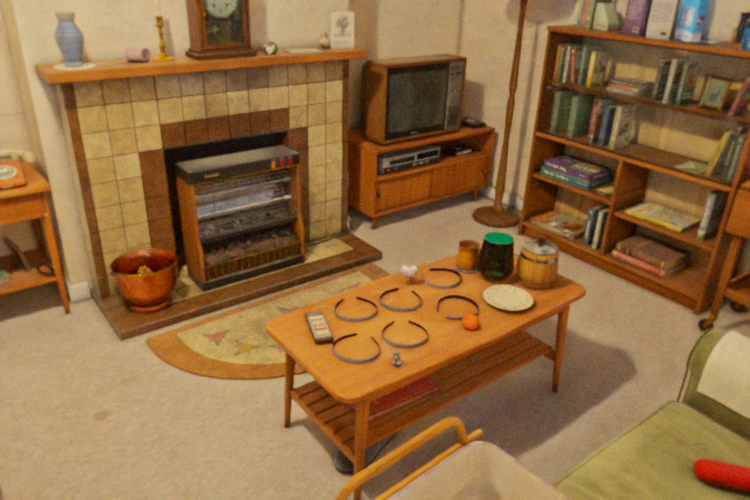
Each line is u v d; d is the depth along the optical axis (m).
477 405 2.230
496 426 2.133
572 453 2.028
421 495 0.992
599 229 3.205
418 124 3.508
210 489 1.847
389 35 3.675
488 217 3.740
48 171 2.527
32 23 2.306
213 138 2.770
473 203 4.045
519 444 2.058
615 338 2.653
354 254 3.208
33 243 2.881
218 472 1.908
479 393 2.291
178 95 2.603
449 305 2.021
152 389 2.254
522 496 1.020
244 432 2.069
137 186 2.639
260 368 2.372
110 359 2.408
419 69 3.377
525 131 3.777
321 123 3.092
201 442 2.021
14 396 2.196
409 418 1.895
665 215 3.011
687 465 1.388
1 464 1.910
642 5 2.765
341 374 1.674
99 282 2.693
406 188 3.631
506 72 3.784
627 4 2.889
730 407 1.516
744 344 1.516
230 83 2.724
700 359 1.558
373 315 1.935
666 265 2.960
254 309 2.755
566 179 3.305
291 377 1.998
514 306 2.013
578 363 2.481
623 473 1.361
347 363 1.720
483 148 3.964
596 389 2.334
